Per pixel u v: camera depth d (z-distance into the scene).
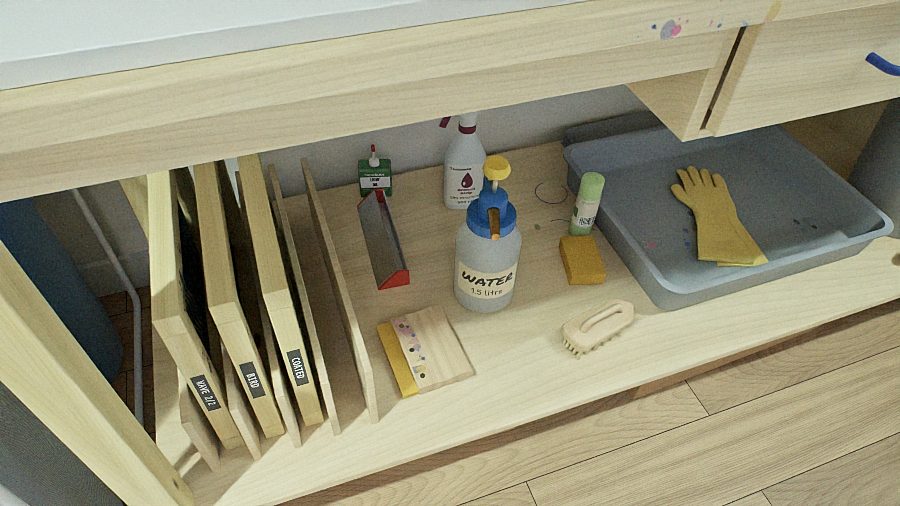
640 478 1.115
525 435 1.168
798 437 1.175
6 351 0.501
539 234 1.257
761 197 1.346
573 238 1.209
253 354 0.779
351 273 1.174
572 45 0.437
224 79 0.367
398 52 0.394
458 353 1.028
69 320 1.051
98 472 0.675
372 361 1.041
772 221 1.294
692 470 1.127
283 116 0.439
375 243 1.204
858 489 1.107
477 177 1.241
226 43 0.372
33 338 0.501
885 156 1.193
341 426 0.958
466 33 0.403
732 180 1.383
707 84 0.573
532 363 1.045
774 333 1.099
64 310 1.034
